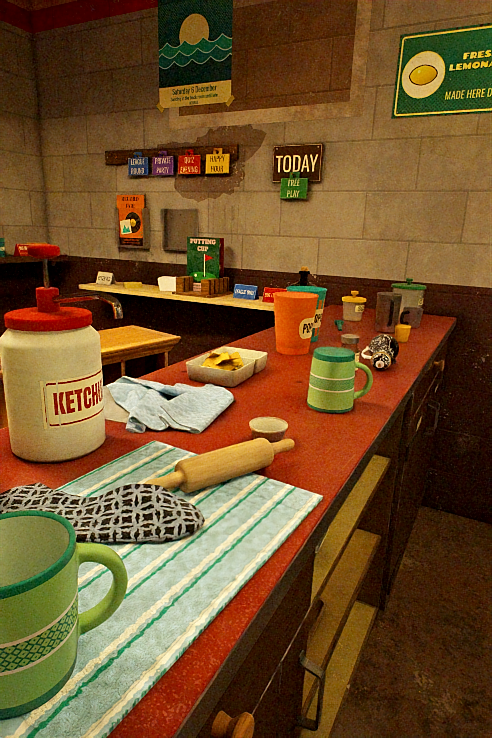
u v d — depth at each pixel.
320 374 0.901
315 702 1.217
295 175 2.201
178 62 2.366
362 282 2.200
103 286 2.625
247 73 2.221
